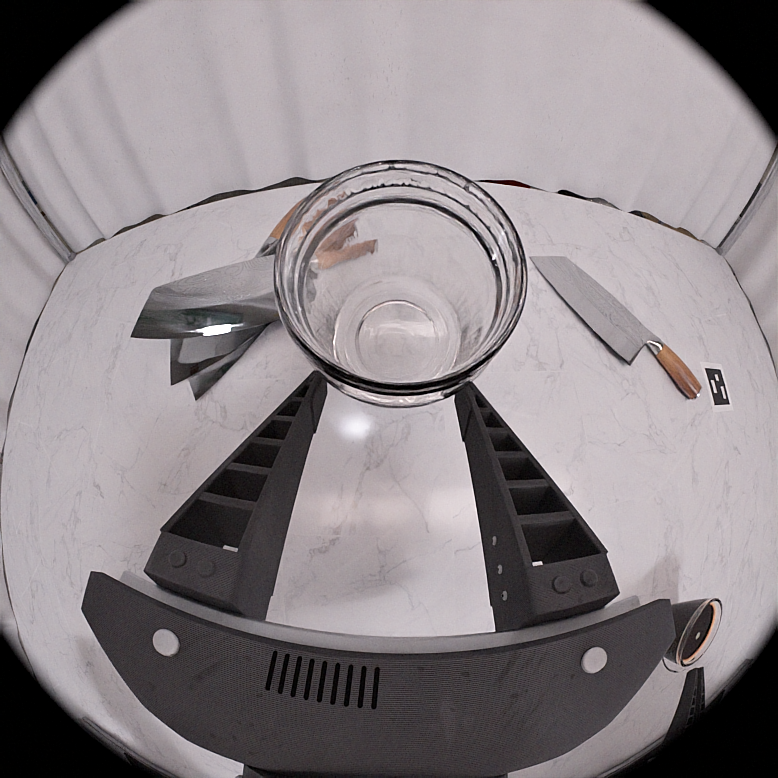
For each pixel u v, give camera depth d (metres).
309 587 0.248
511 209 0.447
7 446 0.280
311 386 0.123
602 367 0.332
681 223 0.475
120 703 0.131
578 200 0.476
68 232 0.416
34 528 0.230
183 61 0.210
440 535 0.267
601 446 0.294
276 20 0.192
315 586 0.248
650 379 0.325
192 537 0.066
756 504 0.227
